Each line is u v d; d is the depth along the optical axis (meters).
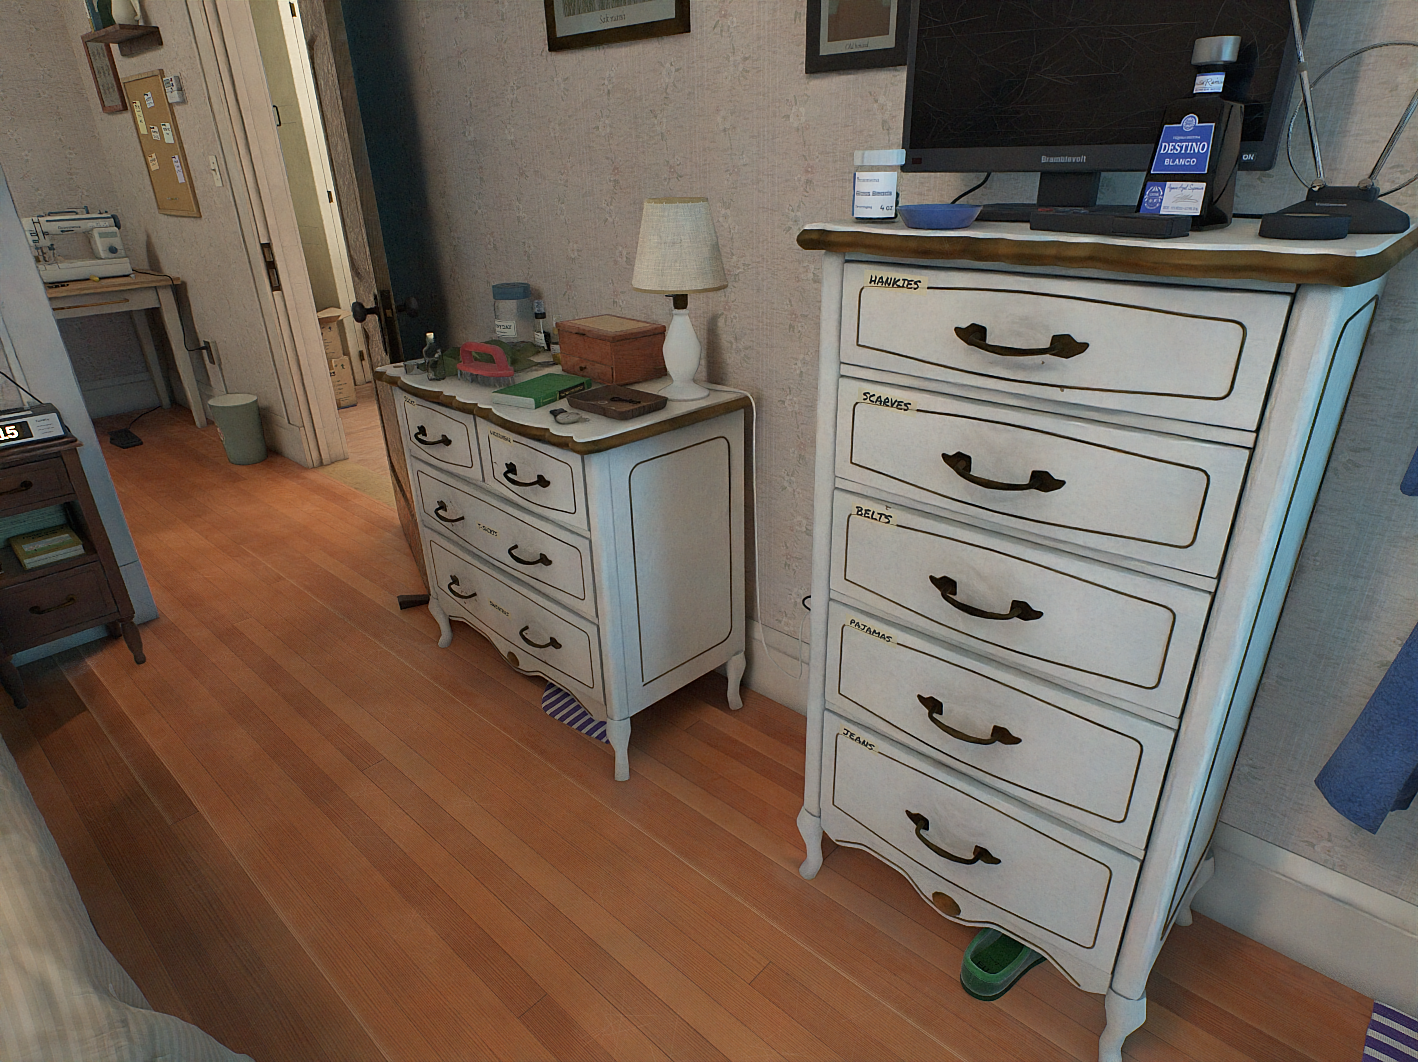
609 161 1.858
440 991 1.351
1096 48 0.962
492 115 2.078
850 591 1.240
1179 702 0.960
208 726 2.001
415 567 2.758
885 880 1.538
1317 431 0.903
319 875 1.576
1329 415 0.946
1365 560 1.140
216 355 4.023
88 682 2.183
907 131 1.129
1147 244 0.797
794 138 1.524
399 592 2.601
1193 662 0.935
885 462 1.119
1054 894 1.163
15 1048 0.594
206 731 1.984
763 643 1.899
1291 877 1.330
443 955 1.412
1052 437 0.948
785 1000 1.325
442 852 1.622
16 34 3.864
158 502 3.338
